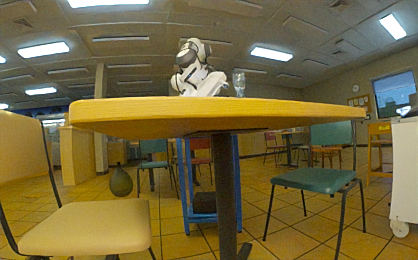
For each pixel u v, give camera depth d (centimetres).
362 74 460.7
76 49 301.4
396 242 53.9
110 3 196.1
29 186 222.3
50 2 159.8
